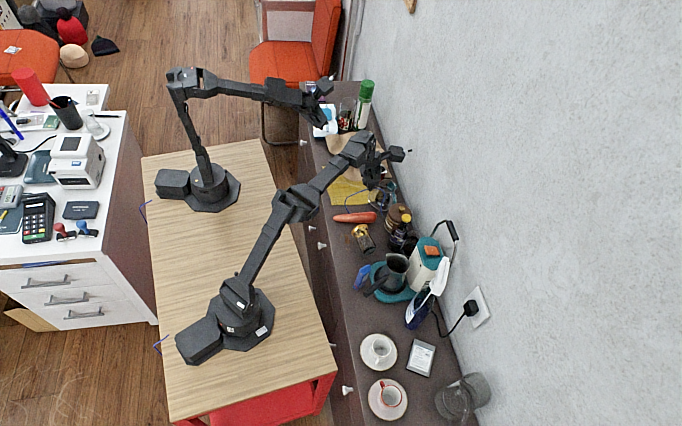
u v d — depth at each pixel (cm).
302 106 115.4
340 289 120.4
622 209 56.1
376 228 134.1
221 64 309.6
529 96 72.9
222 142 262.3
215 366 104.5
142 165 140.7
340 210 137.1
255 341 108.2
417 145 126.6
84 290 152.6
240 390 101.8
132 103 276.2
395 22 135.5
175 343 107.0
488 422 98.1
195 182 127.7
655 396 54.0
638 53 52.1
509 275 84.1
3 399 167.6
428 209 122.8
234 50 321.5
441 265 94.3
